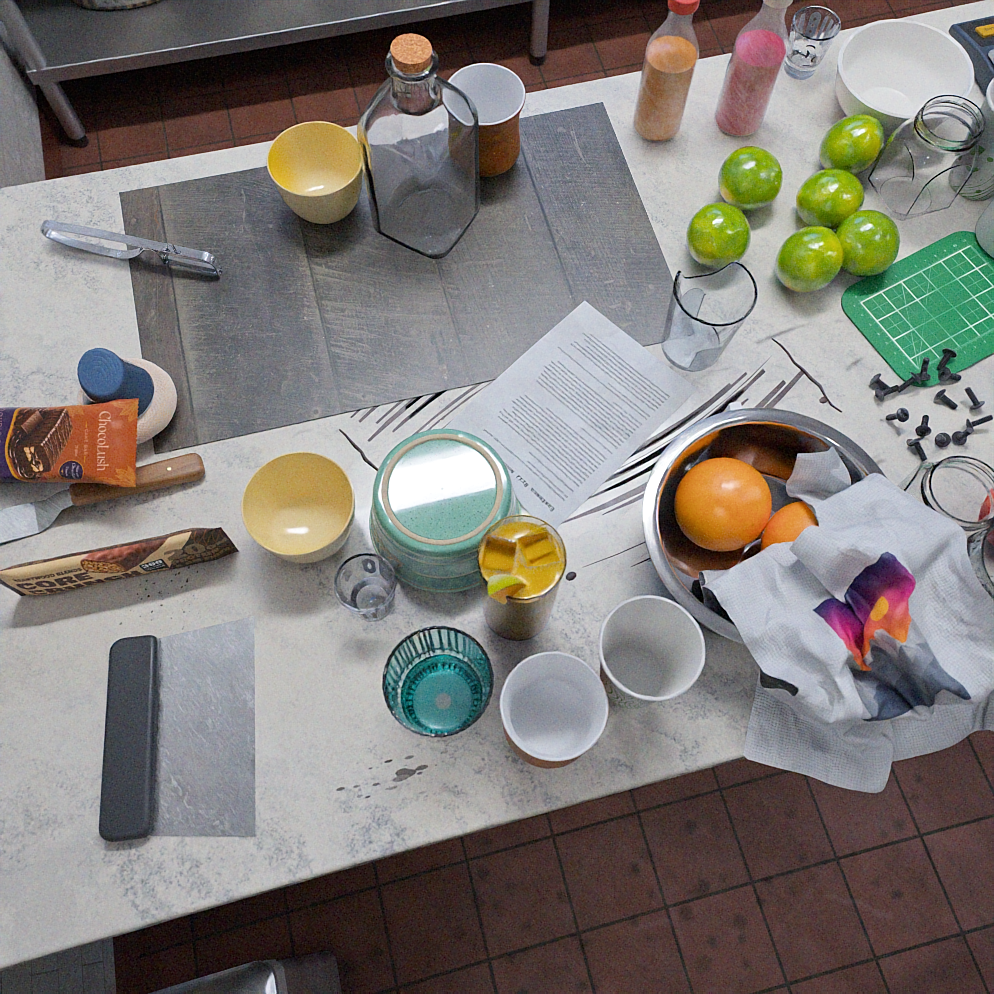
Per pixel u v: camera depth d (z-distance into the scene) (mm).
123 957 1441
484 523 761
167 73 2258
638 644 787
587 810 1599
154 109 2213
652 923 1532
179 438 870
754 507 768
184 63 2272
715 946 1520
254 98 2232
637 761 760
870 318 929
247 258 952
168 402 851
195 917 1528
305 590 814
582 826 1589
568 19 2347
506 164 972
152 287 936
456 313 929
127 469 799
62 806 742
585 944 1518
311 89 2246
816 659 690
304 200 905
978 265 955
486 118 999
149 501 846
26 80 2034
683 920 1534
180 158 1004
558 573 679
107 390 814
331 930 1522
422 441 790
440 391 894
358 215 976
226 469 860
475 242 964
